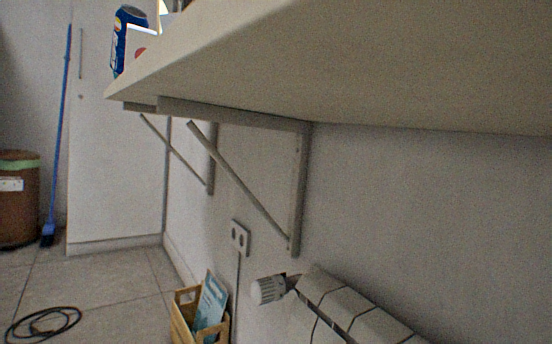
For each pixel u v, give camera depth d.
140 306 1.408
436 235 0.483
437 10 0.075
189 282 1.563
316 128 0.743
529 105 0.180
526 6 0.068
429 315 0.489
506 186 0.404
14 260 1.660
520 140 0.392
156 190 2.035
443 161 0.476
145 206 2.003
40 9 1.973
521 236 0.388
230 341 1.115
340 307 0.525
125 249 1.968
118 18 0.545
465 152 0.449
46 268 1.623
